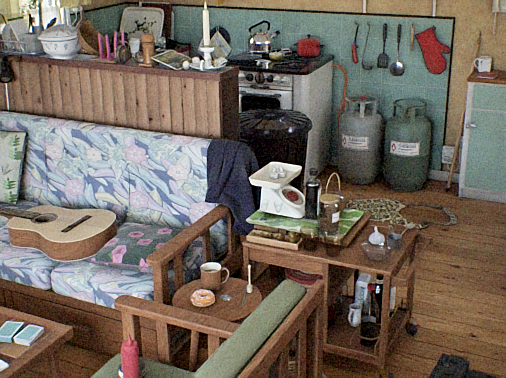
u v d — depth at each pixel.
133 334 2.466
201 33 5.520
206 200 3.193
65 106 3.784
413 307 3.464
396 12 4.806
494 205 4.609
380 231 3.058
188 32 5.568
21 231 3.149
